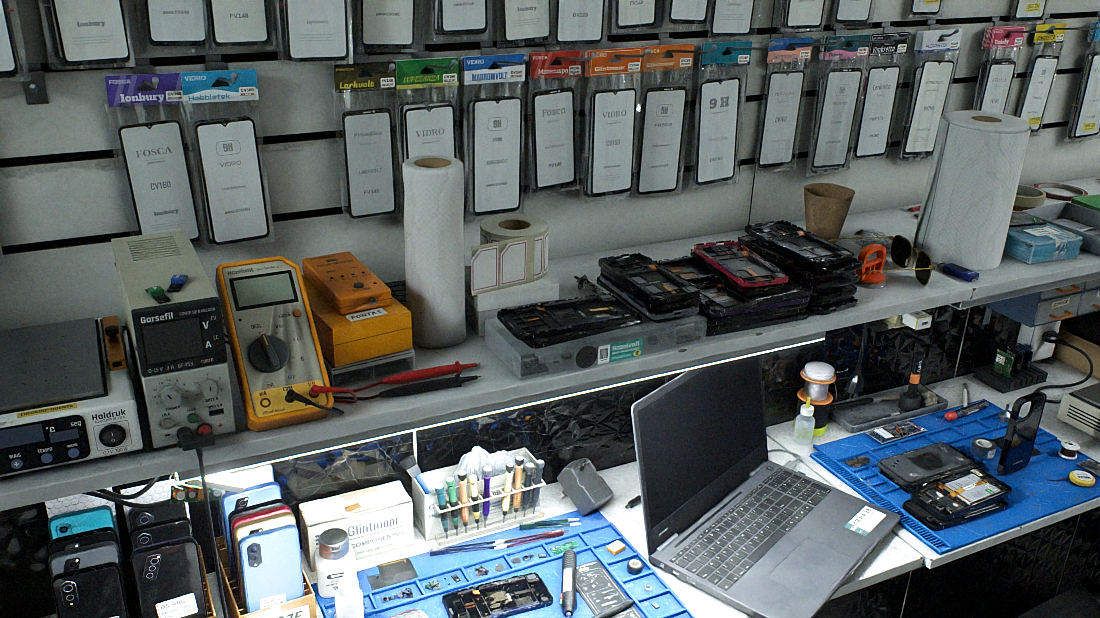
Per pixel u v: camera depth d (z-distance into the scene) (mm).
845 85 1593
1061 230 1584
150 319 919
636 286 1233
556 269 1453
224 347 963
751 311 1266
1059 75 1851
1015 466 1739
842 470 1733
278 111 1223
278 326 1042
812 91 1619
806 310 1323
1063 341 2064
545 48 1353
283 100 1221
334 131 1283
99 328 1078
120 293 1106
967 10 1682
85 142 1138
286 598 1302
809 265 1336
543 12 1322
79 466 950
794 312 1304
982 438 1809
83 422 923
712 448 1585
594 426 1676
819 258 1342
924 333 1980
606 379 1195
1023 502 1660
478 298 1212
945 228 1502
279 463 1428
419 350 1198
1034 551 2515
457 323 1203
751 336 1264
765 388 1830
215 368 967
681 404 1505
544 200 1446
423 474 1541
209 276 1264
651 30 1419
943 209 1497
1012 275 1493
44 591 1338
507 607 1383
